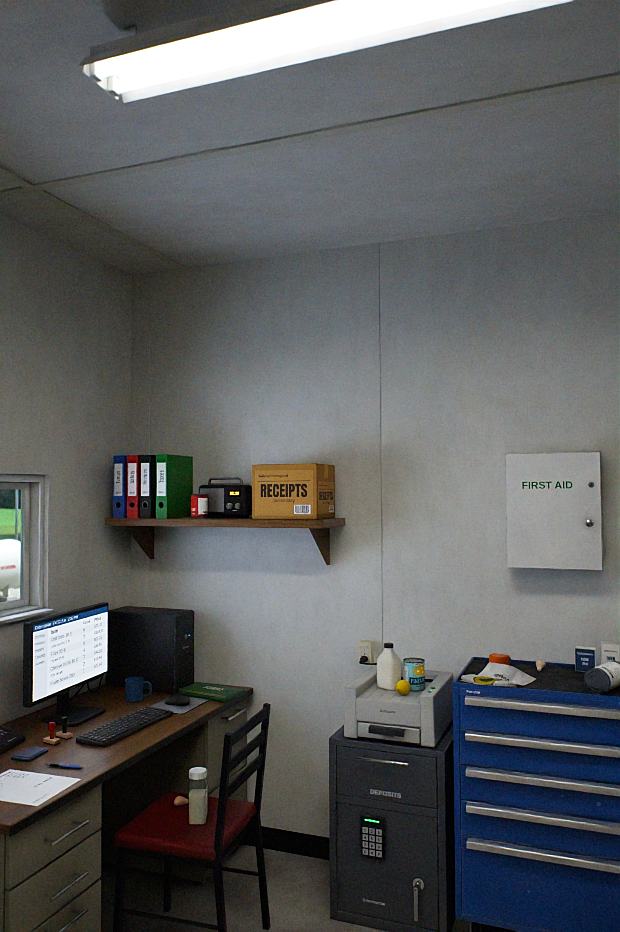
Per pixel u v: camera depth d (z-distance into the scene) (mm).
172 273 3799
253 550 3586
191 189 2798
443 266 3297
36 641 2864
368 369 3407
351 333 3442
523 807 2636
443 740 2919
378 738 2887
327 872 3287
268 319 3596
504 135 2385
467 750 2712
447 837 2802
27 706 2826
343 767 2929
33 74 2023
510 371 3178
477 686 2707
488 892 2670
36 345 3219
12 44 1887
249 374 3624
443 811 2782
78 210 2980
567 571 3070
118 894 2635
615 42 1892
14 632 3068
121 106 2193
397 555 3330
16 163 2570
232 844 2682
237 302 3660
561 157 2545
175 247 3461
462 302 3262
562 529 2939
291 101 2170
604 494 3028
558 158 2552
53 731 2751
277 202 2928
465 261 3263
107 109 2210
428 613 3271
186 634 3488
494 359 3204
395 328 3367
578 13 1776
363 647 3321
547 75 2041
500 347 3197
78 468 3463
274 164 2588
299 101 2170
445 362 3280
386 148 2471
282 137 2383
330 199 2901
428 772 2808
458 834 2714
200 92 2119
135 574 3821
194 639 3686
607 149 2487
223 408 3669
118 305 3776
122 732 2819
